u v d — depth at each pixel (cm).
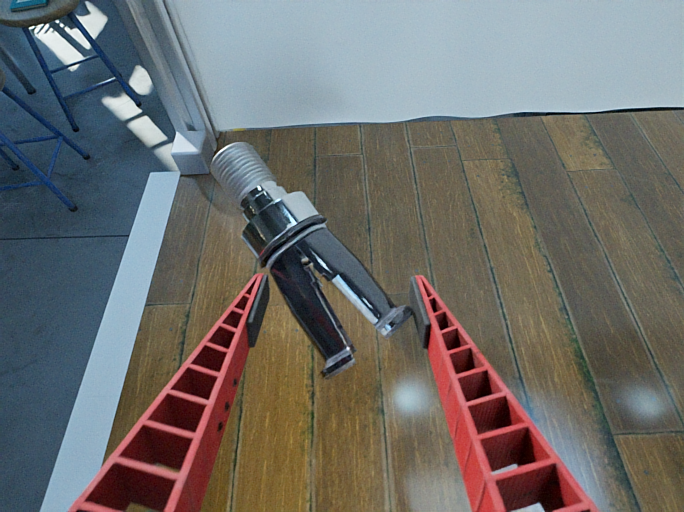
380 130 39.0
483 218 32.6
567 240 31.2
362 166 36.4
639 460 22.7
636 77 36.8
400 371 25.9
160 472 8.1
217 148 38.3
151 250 32.3
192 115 34.5
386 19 31.5
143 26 28.6
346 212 33.4
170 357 26.9
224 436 24.1
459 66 35.5
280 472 22.9
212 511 22.0
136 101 185.2
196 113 34.3
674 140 37.1
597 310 27.9
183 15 30.8
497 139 37.8
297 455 23.4
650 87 37.8
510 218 32.6
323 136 38.8
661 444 23.1
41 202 155.4
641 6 31.3
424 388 25.3
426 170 35.8
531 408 24.4
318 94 37.1
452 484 22.3
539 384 25.2
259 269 30.6
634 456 22.8
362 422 24.3
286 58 34.0
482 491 8.3
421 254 30.9
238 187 16.0
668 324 27.1
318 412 24.7
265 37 32.3
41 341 123.1
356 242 31.7
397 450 23.4
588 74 36.3
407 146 37.7
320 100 37.7
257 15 30.8
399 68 35.0
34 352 121.2
